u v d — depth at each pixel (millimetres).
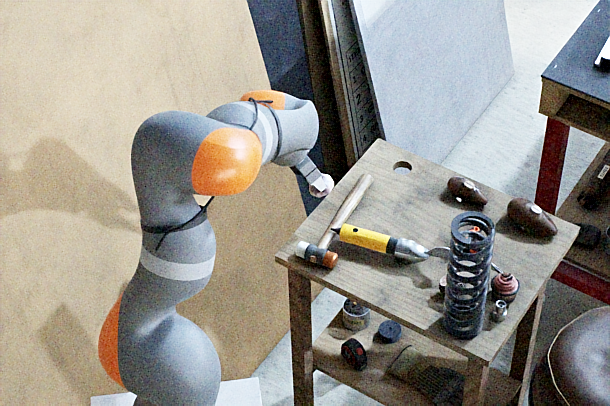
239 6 3158
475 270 2523
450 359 3202
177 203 2210
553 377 2718
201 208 2293
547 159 3203
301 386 3222
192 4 3010
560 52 2989
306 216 3618
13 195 2672
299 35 3535
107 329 2334
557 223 2915
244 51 3216
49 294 2828
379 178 3028
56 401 2923
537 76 4434
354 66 3744
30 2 2588
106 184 2905
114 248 2976
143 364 2288
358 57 3749
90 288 2937
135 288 2272
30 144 2680
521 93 4373
